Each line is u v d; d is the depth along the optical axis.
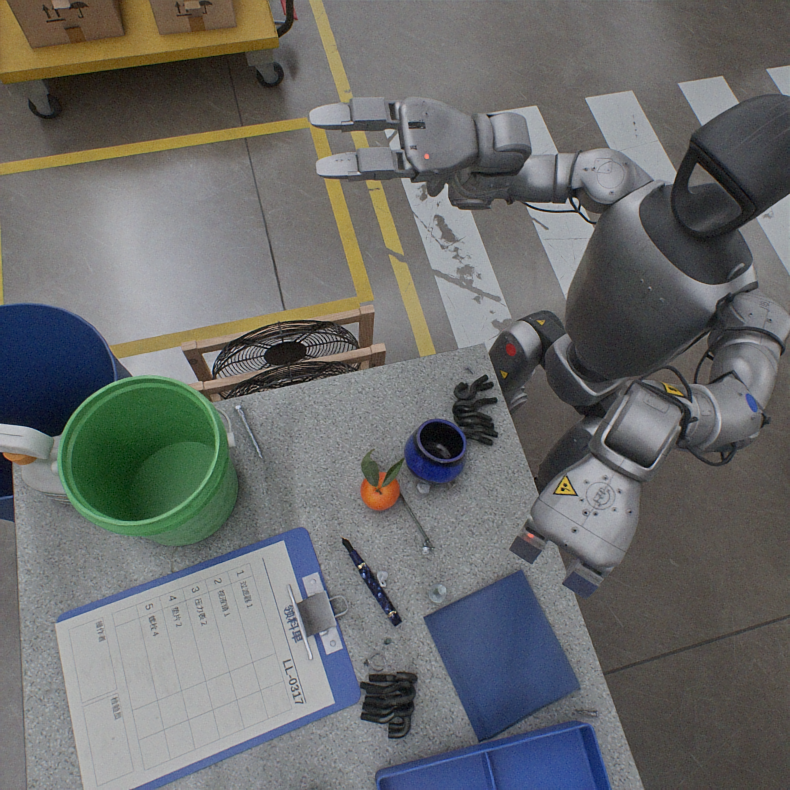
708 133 0.654
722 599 1.747
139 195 2.155
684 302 0.806
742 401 0.638
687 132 2.419
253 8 2.226
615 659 1.670
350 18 2.552
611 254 0.862
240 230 2.125
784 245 2.235
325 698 0.782
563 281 2.121
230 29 2.179
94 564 0.831
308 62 2.443
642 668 1.666
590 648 0.827
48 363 1.535
